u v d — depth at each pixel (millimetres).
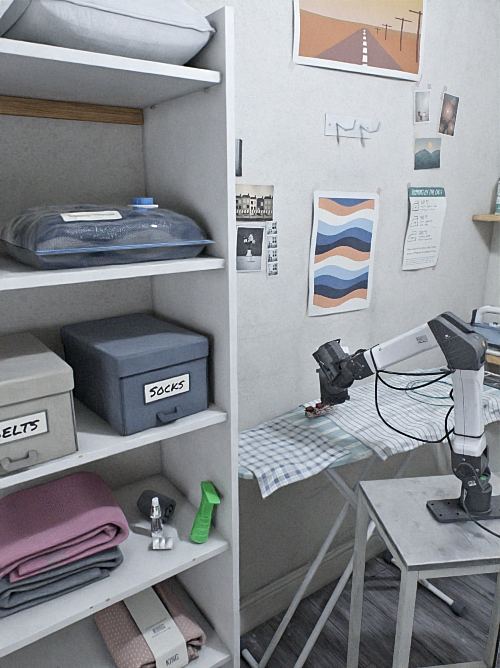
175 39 846
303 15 1368
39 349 960
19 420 829
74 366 1108
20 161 1064
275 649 1740
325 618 1573
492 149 2021
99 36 780
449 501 1157
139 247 905
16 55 709
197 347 1020
